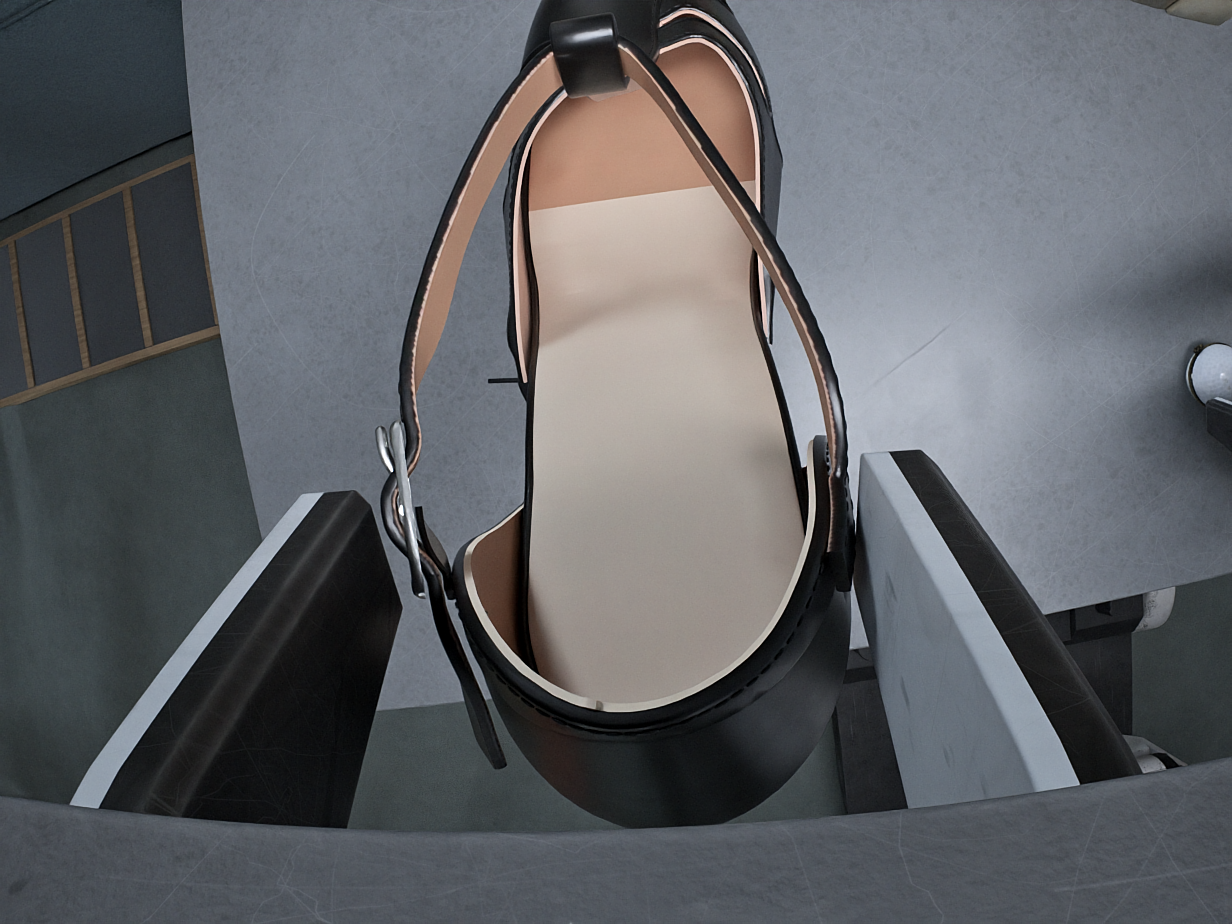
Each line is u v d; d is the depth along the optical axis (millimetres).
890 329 471
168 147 1358
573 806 1415
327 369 516
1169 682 1256
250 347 521
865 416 479
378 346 510
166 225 1314
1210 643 1238
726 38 189
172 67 1017
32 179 1212
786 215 470
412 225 498
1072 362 459
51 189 1287
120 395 1430
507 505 512
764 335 178
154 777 54
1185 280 442
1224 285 439
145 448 1436
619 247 218
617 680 132
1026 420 467
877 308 470
